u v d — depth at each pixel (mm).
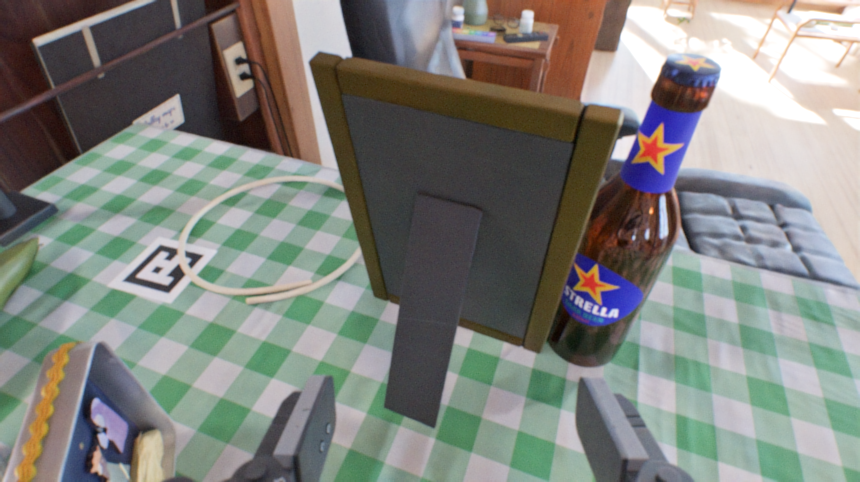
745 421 324
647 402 333
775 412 329
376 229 315
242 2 1063
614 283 282
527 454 305
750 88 2741
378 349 362
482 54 1822
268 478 108
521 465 300
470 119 211
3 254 393
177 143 574
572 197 222
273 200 495
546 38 1804
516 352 362
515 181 230
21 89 781
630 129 1336
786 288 415
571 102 193
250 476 106
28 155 815
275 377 343
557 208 234
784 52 2674
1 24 733
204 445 306
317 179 515
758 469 300
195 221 464
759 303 402
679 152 235
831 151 2243
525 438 313
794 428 321
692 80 209
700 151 2226
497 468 298
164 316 382
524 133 206
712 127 2396
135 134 588
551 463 301
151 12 852
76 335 367
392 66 216
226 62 1084
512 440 312
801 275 1073
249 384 339
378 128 240
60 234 451
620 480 116
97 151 558
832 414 329
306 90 1333
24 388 333
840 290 414
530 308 315
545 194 229
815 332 380
